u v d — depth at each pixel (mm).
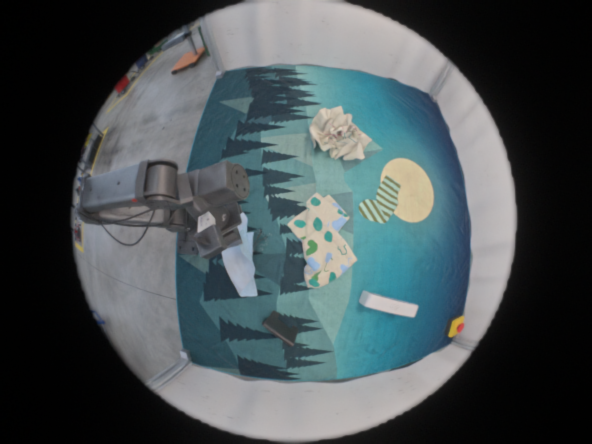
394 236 540
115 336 1160
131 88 1925
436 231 541
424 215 551
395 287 513
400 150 591
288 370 470
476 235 501
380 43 459
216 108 627
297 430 197
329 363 473
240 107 624
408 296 507
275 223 549
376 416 203
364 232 543
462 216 549
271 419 251
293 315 504
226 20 347
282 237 542
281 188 567
